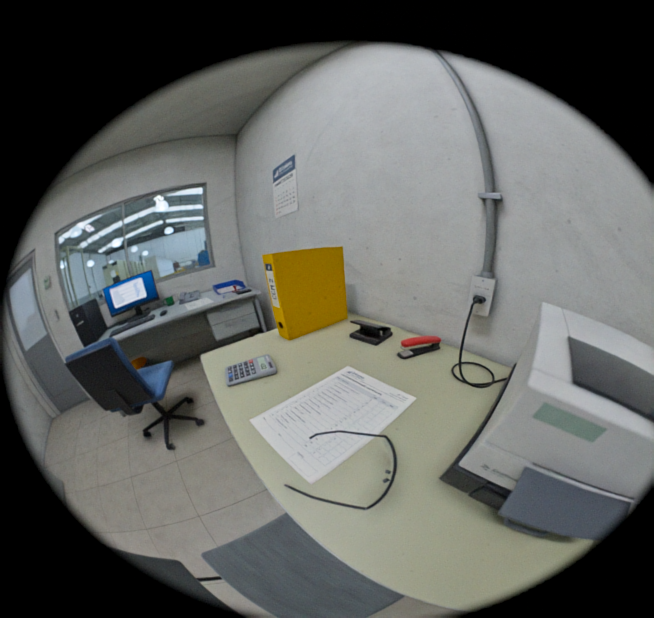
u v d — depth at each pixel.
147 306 1.354
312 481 0.260
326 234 0.855
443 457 0.287
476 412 0.373
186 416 1.034
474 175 0.334
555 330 0.197
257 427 0.367
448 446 0.307
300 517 0.194
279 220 1.092
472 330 0.571
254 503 0.632
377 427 0.368
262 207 1.187
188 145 0.786
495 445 0.158
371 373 0.531
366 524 0.184
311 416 0.400
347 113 0.391
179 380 1.516
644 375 0.071
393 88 0.201
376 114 0.342
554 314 0.251
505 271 0.424
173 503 0.485
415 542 0.143
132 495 0.389
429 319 0.675
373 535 0.164
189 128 0.549
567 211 0.218
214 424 1.101
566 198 0.199
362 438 0.345
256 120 0.727
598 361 0.137
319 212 0.818
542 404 0.112
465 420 0.358
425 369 0.532
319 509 0.210
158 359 1.630
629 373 0.094
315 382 0.505
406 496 0.226
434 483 0.241
